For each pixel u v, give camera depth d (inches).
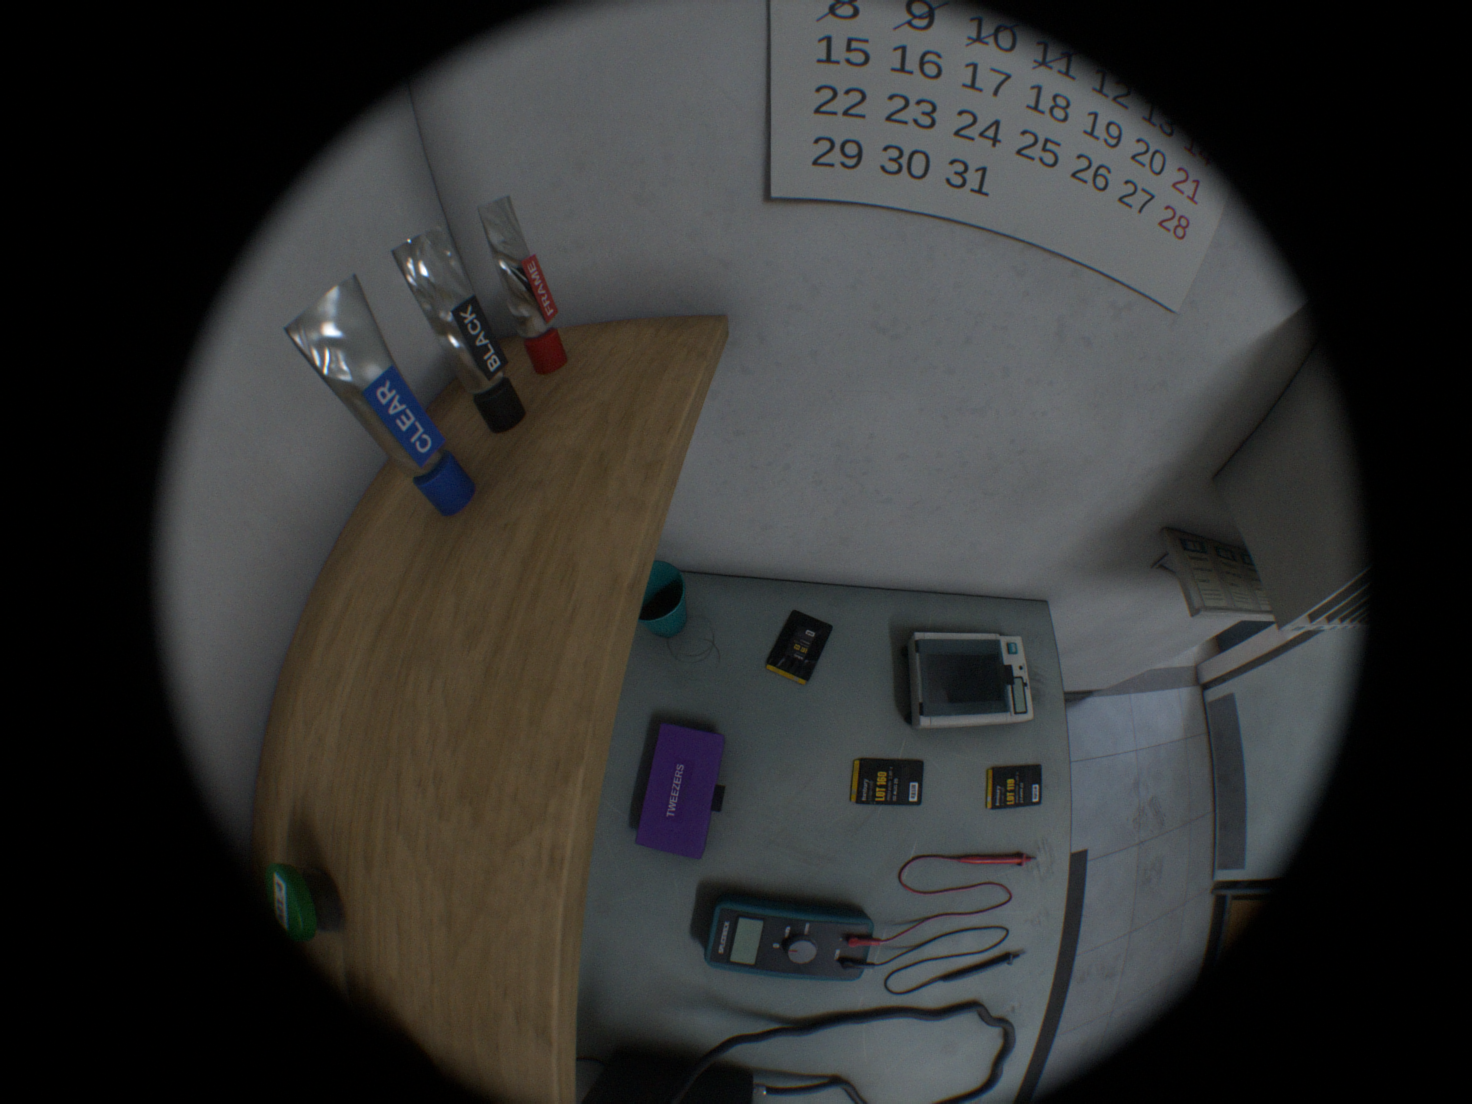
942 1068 7.05
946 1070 6.90
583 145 4.98
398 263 3.13
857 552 18.85
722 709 18.26
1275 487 6.25
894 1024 9.32
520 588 4.88
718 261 7.95
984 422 11.19
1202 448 8.93
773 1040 9.23
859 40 2.66
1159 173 2.69
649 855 14.53
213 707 2.09
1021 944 10.82
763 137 5.07
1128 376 8.05
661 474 5.90
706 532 18.74
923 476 13.84
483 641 4.47
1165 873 27.59
